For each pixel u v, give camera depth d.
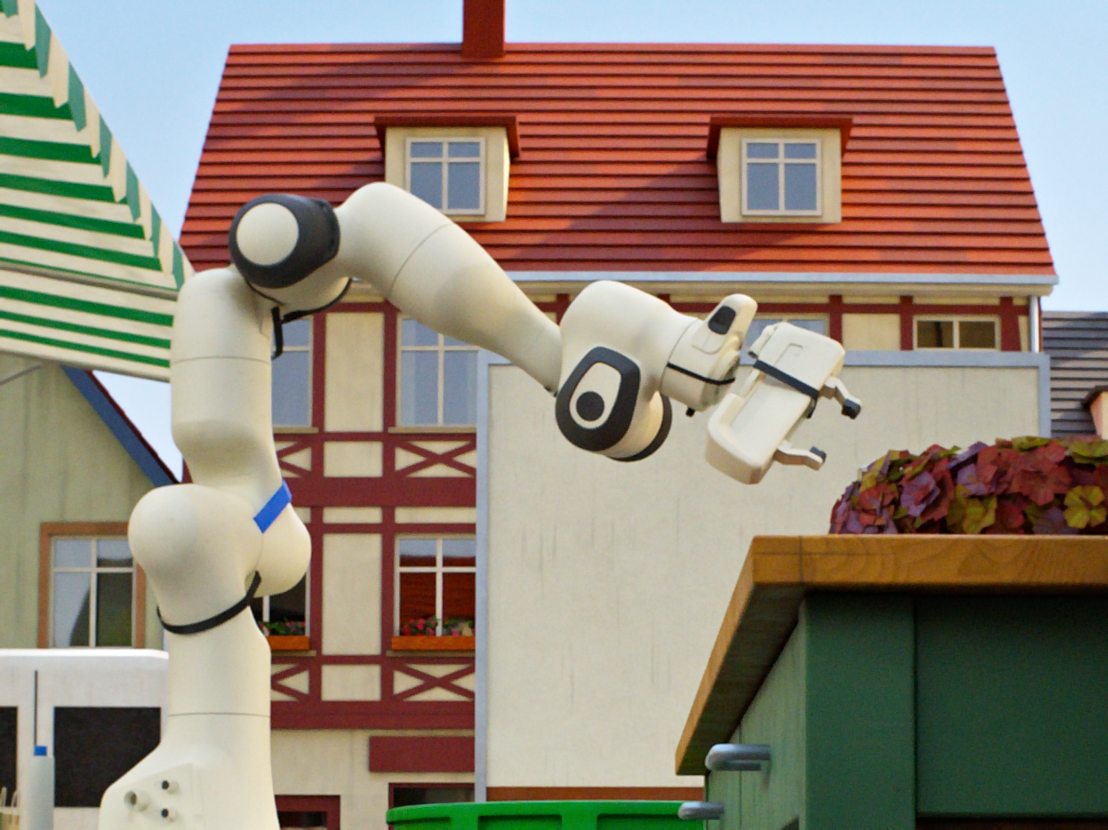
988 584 1.752
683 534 11.032
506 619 11.005
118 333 8.283
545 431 11.049
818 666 1.777
